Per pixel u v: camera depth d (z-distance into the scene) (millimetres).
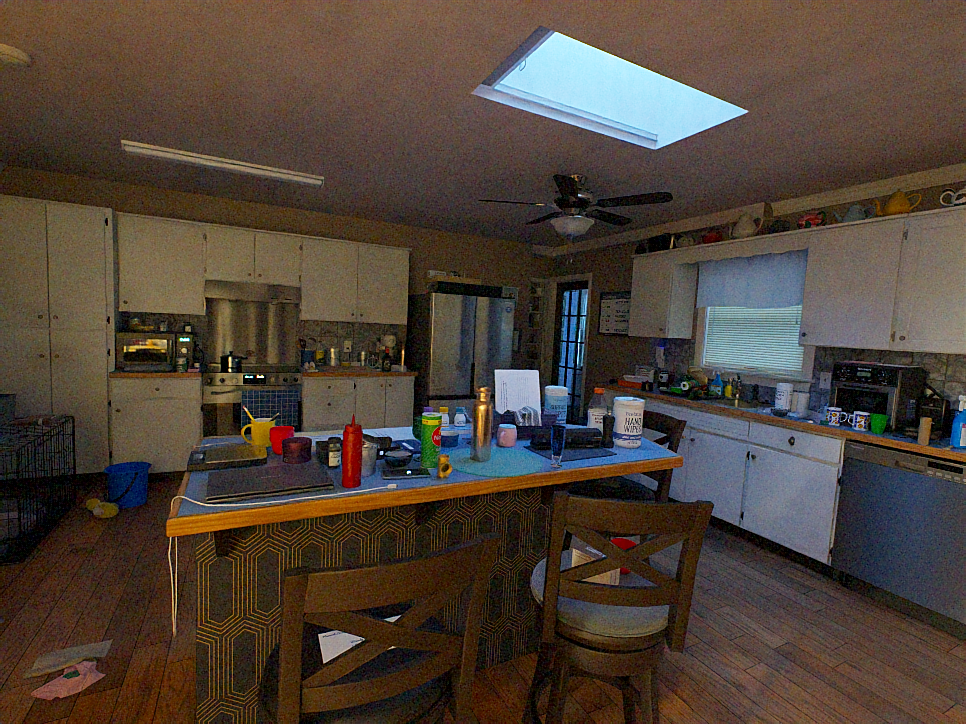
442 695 984
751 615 2381
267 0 1578
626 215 4207
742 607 2448
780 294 3487
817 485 2785
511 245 5716
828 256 3013
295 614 753
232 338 4422
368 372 4408
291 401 4051
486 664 1917
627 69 2537
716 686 1883
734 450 3258
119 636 2000
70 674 1762
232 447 1578
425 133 2616
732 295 3865
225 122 2601
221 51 1899
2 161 3524
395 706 909
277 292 4186
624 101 2549
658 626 1247
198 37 1810
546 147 2730
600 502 1103
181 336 3837
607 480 2298
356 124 2541
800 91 1983
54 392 3517
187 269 3946
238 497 1198
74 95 2361
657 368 4659
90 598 2252
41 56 2006
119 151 3169
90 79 2187
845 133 2357
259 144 2910
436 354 4490
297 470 1396
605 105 2493
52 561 2560
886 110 2107
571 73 2376
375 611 1196
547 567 1209
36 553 2634
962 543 2220
